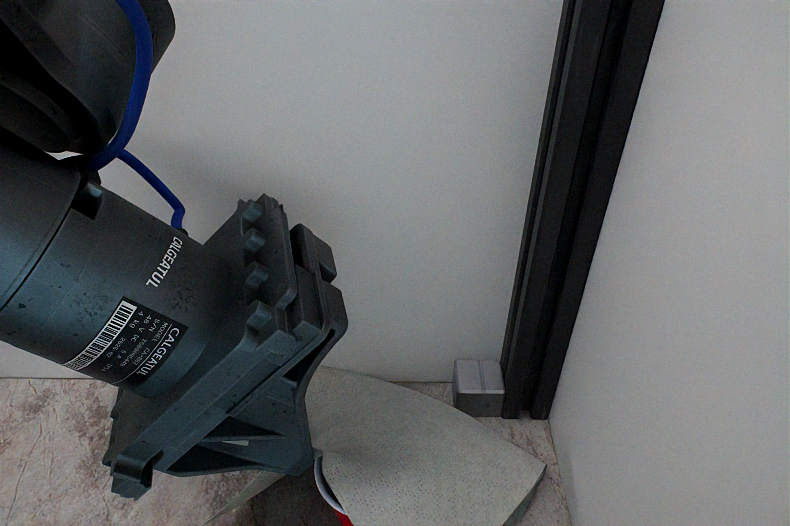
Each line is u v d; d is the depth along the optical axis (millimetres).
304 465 284
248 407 244
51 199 168
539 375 356
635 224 242
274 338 183
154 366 191
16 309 166
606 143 253
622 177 257
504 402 369
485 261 334
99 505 334
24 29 159
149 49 174
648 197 230
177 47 258
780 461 149
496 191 304
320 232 322
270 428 257
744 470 165
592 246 289
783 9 150
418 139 286
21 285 164
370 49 258
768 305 155
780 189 150
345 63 262
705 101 188
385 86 269
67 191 174
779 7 151
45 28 171
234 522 327
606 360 274
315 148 289
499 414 378
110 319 178
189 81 268
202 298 196
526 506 334
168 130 284
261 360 188
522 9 247
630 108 243
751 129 163
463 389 364
